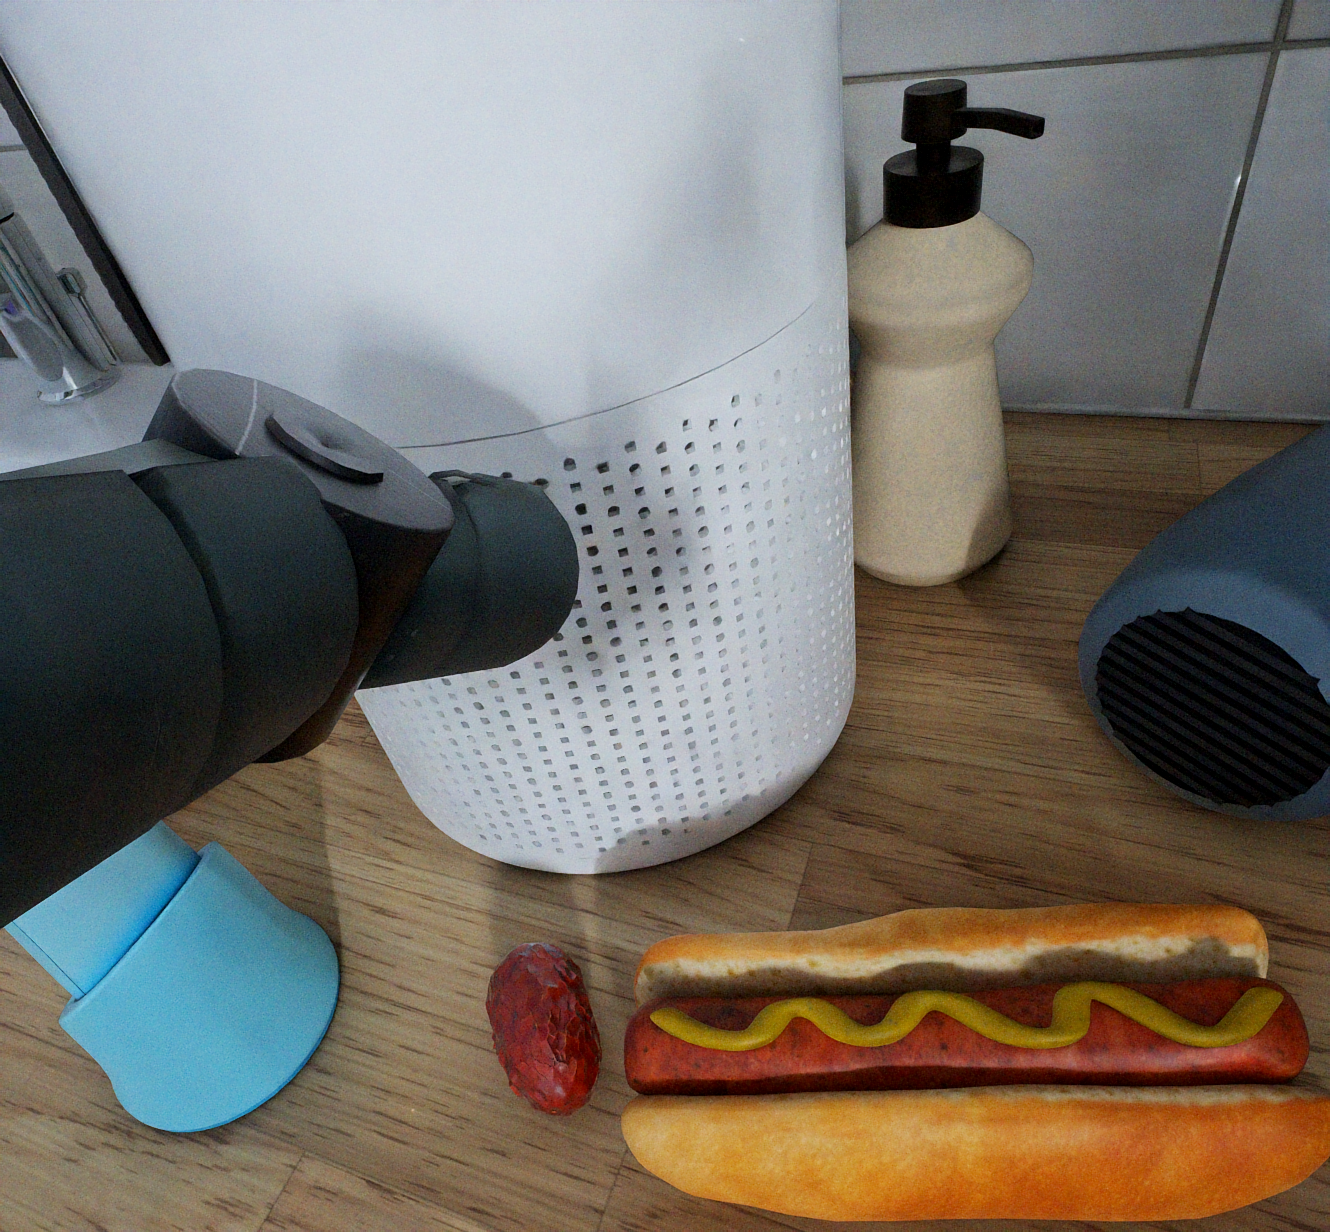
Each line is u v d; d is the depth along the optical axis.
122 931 0.214
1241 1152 0.178
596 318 0.174
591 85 0.151
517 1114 0.240
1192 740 0.252
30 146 0.178
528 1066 0.226
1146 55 0.352
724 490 0.214
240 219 0.160
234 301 0.174
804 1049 0.200
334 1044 0.262
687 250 0.175
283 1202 0.232
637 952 0.270
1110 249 0.399
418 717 0.254
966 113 0.269
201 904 0.226
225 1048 0.239
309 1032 0.258
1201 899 0.257
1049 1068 0.191
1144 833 0.274
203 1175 0.240
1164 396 0.433
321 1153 0.240
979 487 0.340
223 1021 0.235
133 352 0.663
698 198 0.171
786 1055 0.200
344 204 0.155
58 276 0.584
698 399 0.195
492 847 0.292
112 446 0.532
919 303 0.289
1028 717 0.313
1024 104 0.374
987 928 0.212
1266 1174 0.178
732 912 0.275
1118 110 0.365
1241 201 0.373
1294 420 0.415
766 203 0.183
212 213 0.161
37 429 0.566
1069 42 0.355
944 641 0.346
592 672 0.232
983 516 0.347
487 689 0.235
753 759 0.274
